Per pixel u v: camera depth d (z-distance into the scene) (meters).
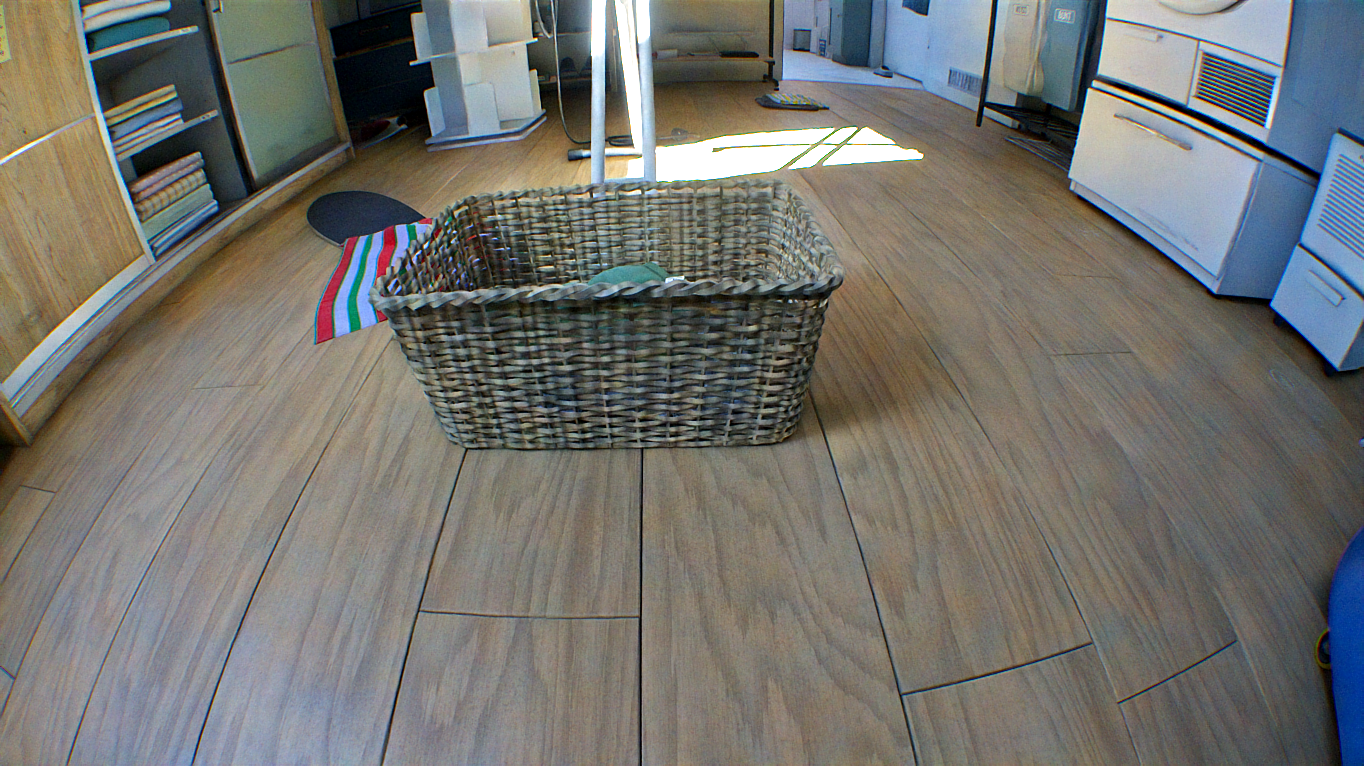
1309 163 0.534
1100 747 0.255
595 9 0.784
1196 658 0.282
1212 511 0.396
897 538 0.435
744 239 0.637
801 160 1.354
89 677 0.273
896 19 3.382
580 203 0.614
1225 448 0.463
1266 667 0.243
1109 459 0.479
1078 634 0.334
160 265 0.932
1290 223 0.627
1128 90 0.947
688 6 2.510
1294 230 0.636
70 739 0.213
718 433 0.519
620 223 0.627
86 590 0.350
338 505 0.480
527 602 0.403
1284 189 0.582
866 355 0.647
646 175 0.762
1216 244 0.723
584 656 0.366
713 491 0.490
